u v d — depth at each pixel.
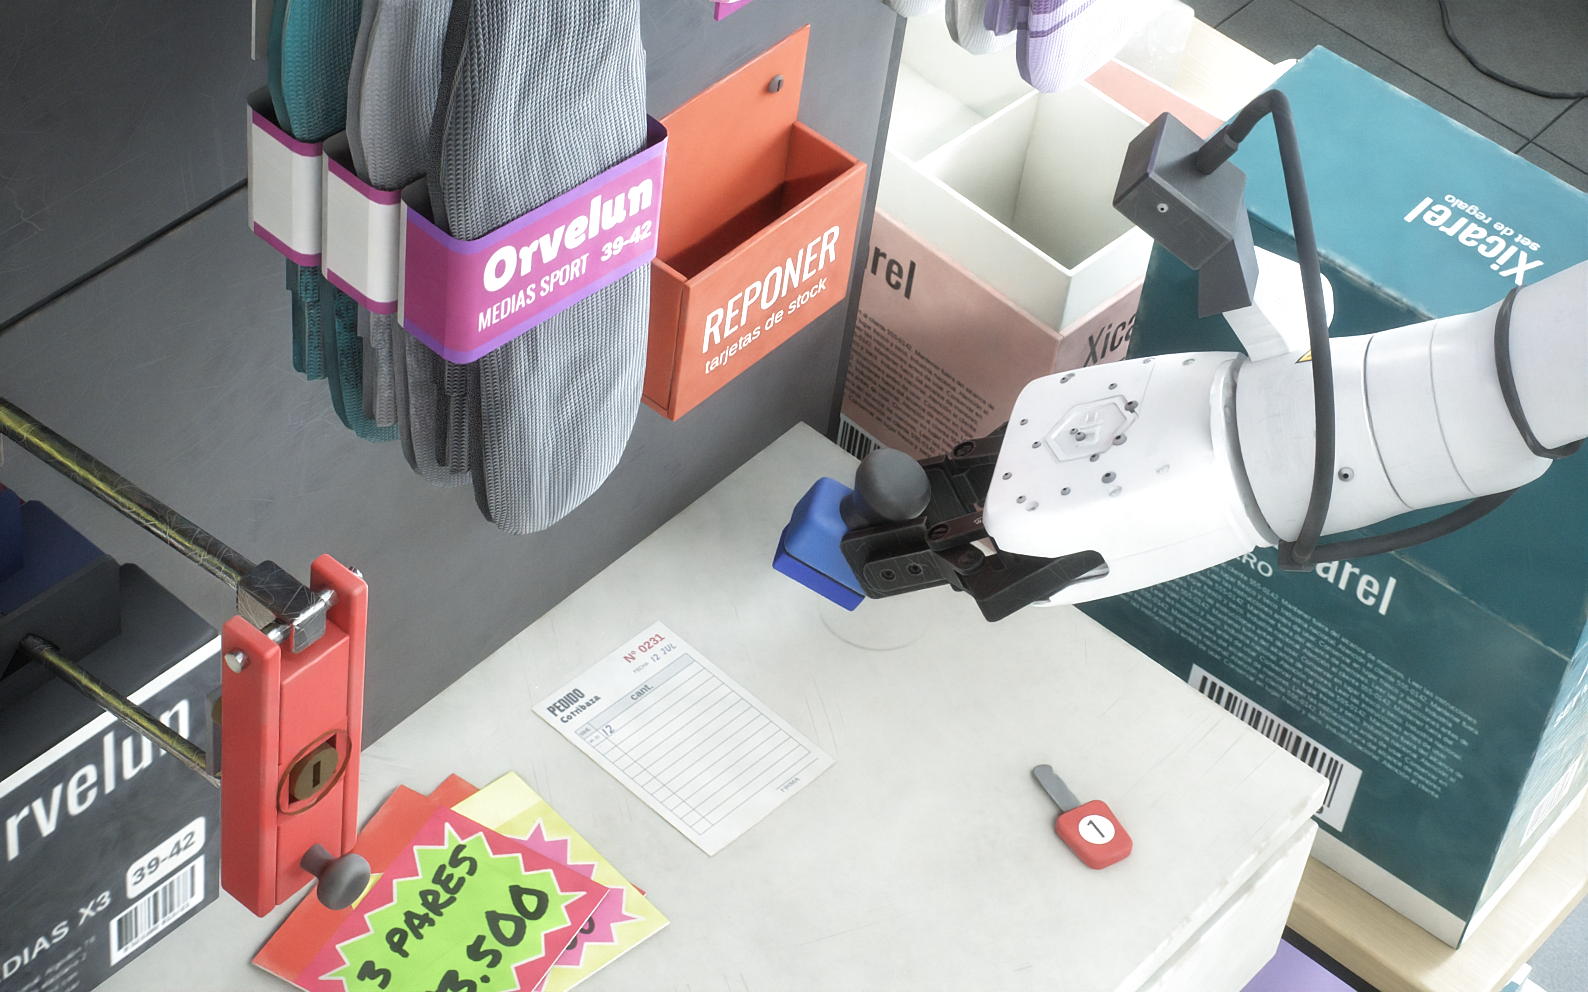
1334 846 1.705
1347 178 1.552
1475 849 1.647
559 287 1.100
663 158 1.108
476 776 1.487
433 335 1.079
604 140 1.083
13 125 1.089
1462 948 1.693
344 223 1.078
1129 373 1.451
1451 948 1.692
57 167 1.117
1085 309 1.659
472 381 1.113
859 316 1.736
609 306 1.136
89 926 1.083
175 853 1.100
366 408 1.161
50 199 1.123
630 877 1.462
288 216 1.096
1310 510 1.354
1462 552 1.555
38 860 1.039
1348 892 1.707
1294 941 1.755
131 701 0.992
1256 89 2.131
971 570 1.424
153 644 1.043
